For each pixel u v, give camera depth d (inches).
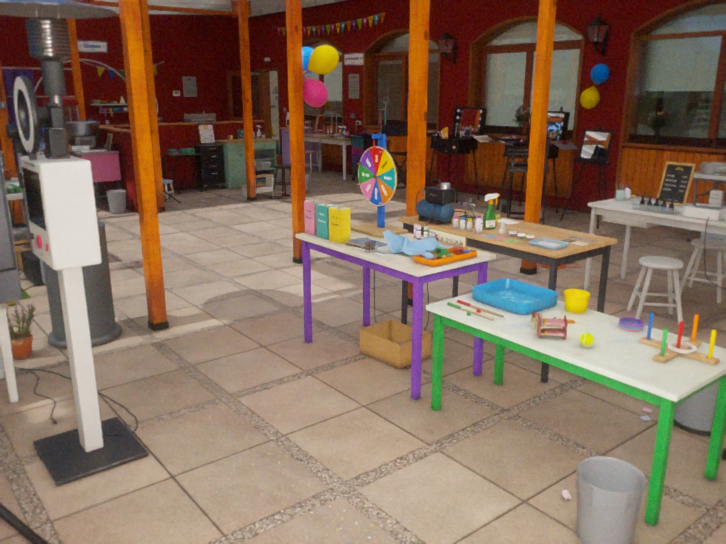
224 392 143.40
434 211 167.83
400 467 115.00
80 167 101.77
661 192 207.90
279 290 216.10
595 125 341.75
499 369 145.64
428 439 124.10
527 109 375.17
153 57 566.41
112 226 317.20
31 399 139.96
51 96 157.47
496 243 150.82
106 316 171.32
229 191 426.55
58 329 167.75
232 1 495.10
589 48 337.06
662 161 316.44
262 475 112.45
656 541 96.11
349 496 106.78
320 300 206.10
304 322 170.59
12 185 233.76
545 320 112.04
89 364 114.58
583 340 107.60
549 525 99.66
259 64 595.41
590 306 200.55
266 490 108.24
